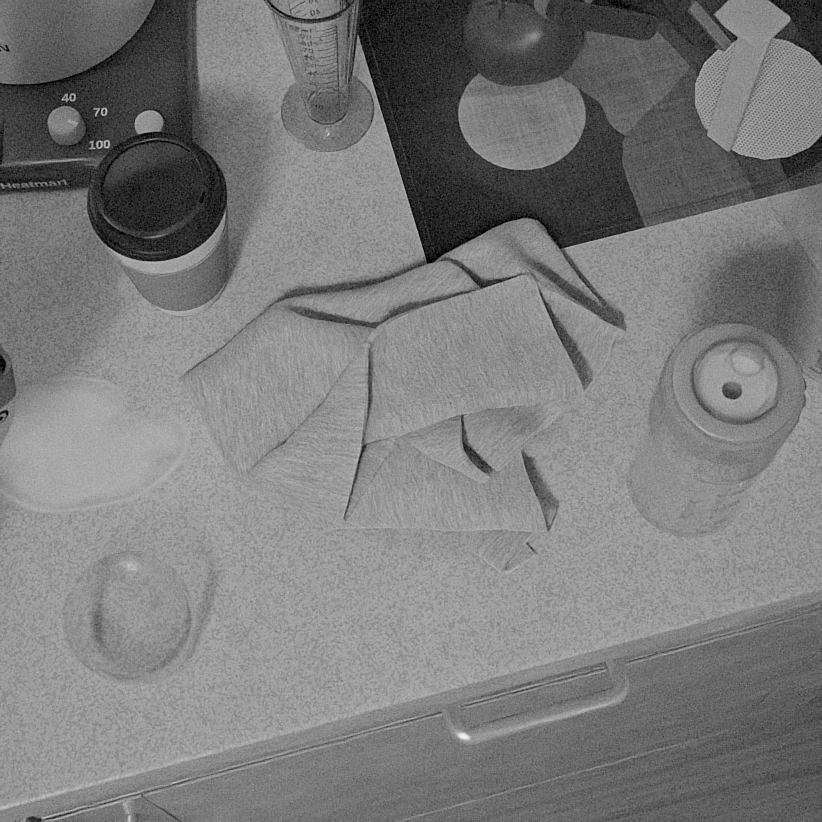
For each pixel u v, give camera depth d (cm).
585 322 79.3
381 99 86.7
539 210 84.1
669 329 81.6
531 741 118.7
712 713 132.5
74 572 77.8
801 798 161.5
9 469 79.7
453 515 75.8
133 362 81.7
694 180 84.5
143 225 72.6
